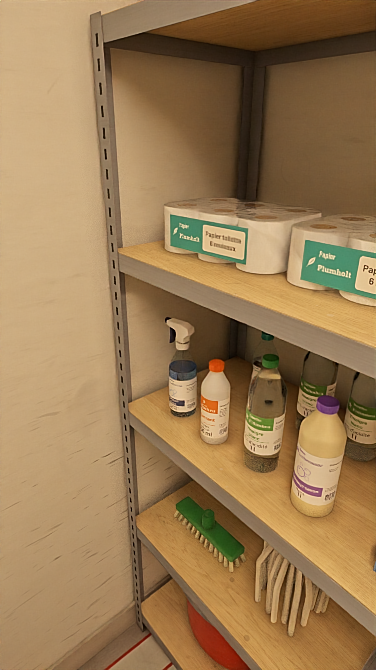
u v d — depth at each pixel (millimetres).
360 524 800
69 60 797
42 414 1015
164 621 1460
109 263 974
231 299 700
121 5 826
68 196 881
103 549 1323
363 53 874
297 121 1026
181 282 791
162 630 1434
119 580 1429
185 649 1383
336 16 729
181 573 1163
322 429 741
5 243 830
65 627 1328
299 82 995
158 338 1178
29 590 1177
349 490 875
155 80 921
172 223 906
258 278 773
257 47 992
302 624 983
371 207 947
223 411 963
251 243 779
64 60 792
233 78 1053
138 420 1088
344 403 1147
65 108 820
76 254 935
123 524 1346
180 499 1396
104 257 983
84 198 904
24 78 759
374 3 657
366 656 985
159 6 645
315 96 975
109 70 830
